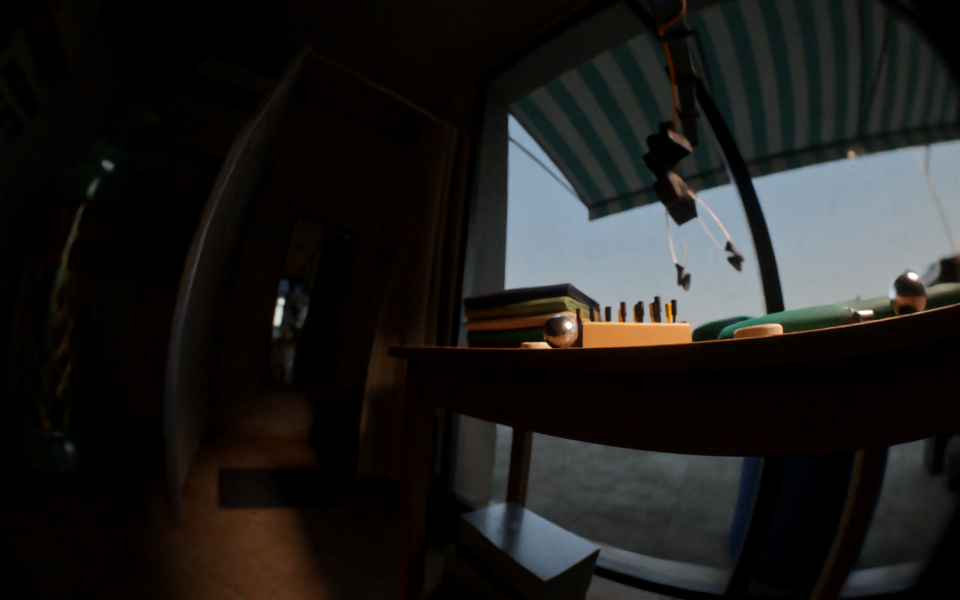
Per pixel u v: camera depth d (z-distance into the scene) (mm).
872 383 66
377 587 521
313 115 1990
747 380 161
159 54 862
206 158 1361
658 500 1040
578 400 284
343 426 1767
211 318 1090
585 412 274
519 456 693
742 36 788
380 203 2417
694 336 422
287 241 1826
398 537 449
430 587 426
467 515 525
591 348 251
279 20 1127
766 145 1361
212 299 1044
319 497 979
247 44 1233
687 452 184
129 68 633
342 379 2001
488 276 1424
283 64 1524
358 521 874
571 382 296
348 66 1669
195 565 315
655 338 298
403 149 2619
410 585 400
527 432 710
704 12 803
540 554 373
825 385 103
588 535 845
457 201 1416
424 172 1438
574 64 1388
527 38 1396
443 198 1335
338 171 2151
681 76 300
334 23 1268
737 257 364
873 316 84
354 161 2262
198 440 865
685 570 484
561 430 289
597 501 1150
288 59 1489
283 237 1806
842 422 81
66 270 333
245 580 366
